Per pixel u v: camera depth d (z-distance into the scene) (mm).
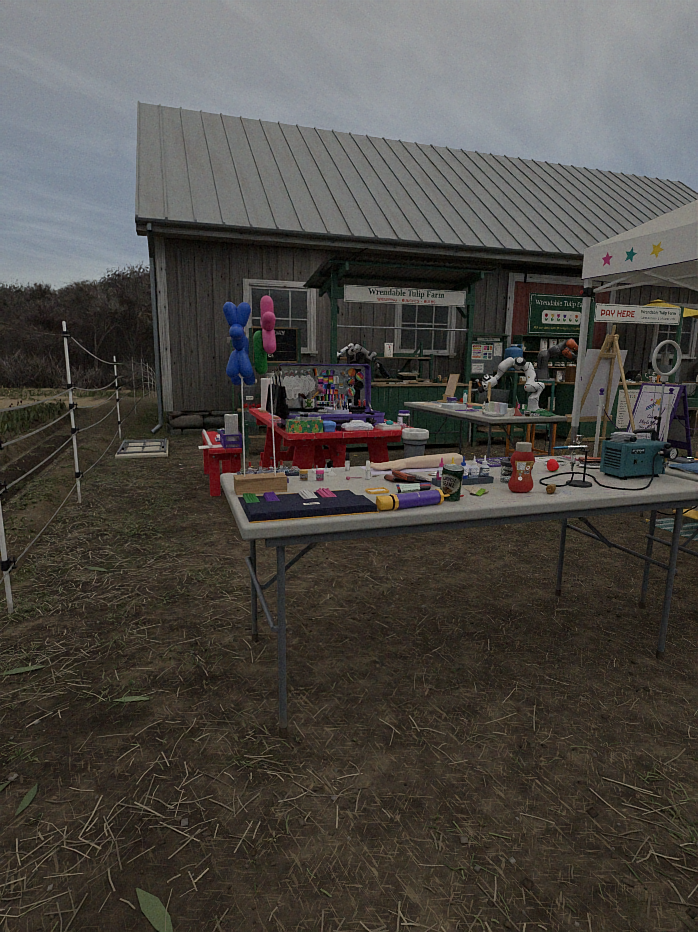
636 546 3602
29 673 2083
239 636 2378
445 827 1416
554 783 1568
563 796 1521
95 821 1417
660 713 1887
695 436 9080
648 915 1194
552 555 3417
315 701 1932
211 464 4730
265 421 4222
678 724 1830
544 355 8260
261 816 1444
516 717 1857
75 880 1262
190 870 1289
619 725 1822
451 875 1284
